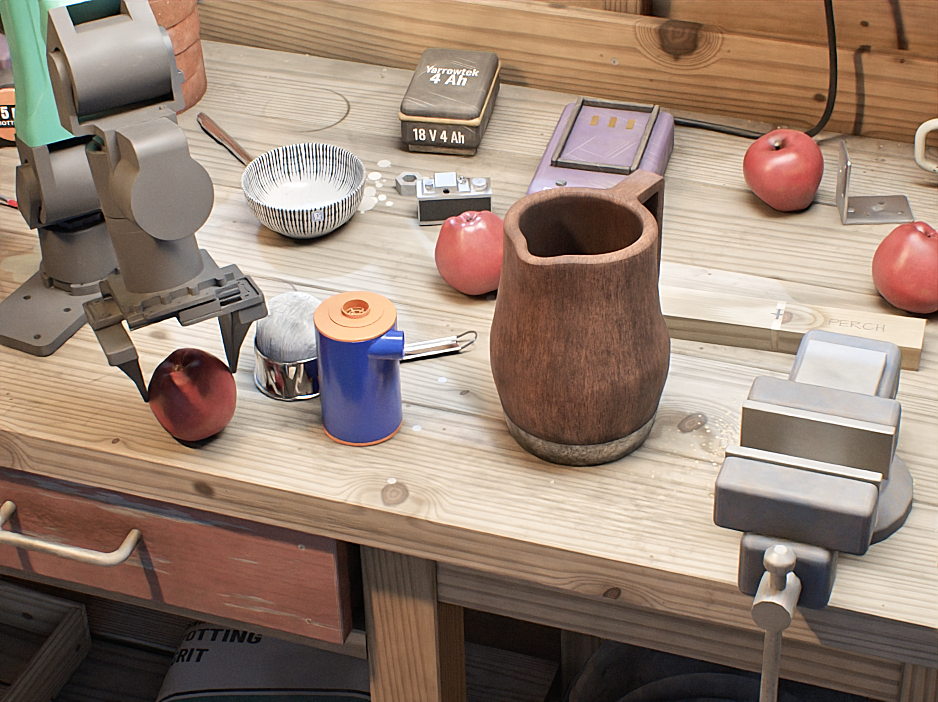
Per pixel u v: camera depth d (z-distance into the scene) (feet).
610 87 6.310
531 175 5.993
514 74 6.400
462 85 6.078
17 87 5.270
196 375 4.939
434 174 5.785
